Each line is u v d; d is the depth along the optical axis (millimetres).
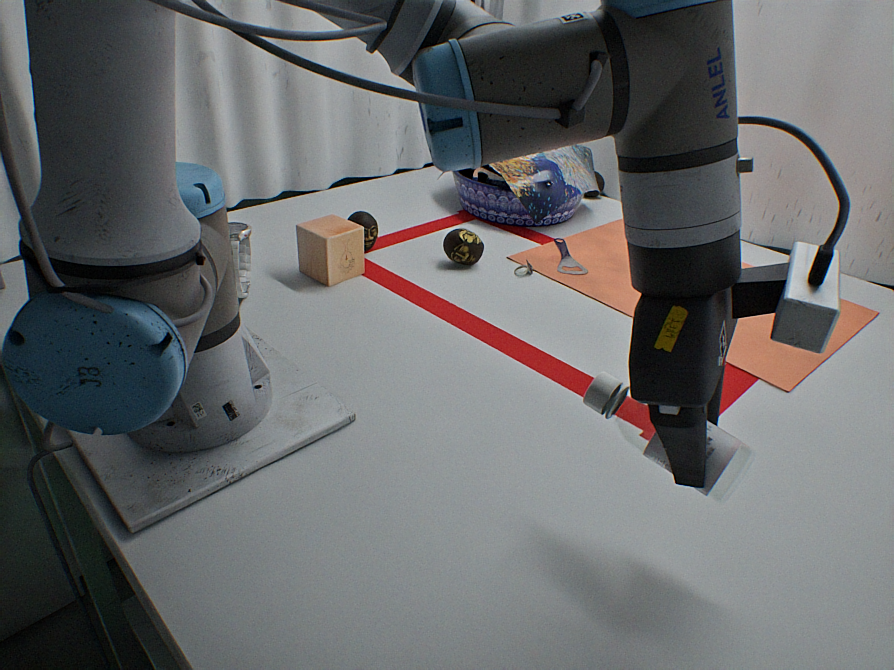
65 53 263
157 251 314
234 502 461
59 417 332
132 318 310
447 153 301
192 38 859
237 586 399
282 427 524
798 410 594
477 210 993
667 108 299
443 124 298
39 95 278
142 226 310
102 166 290
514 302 760
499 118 291
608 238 953
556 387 609
